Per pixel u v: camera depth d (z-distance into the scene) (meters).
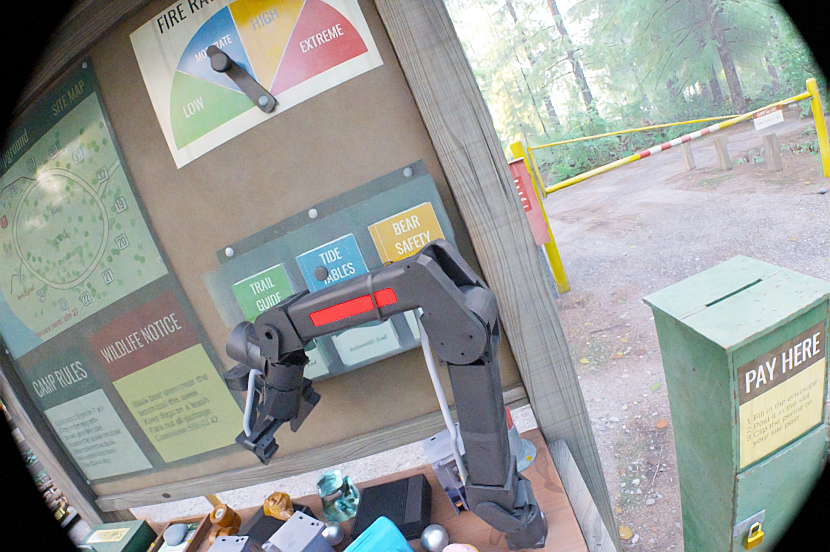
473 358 0.365
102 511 0.828
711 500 0.620
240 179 0.624
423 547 0.536
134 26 0.555
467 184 0.583
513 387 0.697
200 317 0.688
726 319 0.504
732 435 0.498
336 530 0.592
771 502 0.526
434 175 0.618
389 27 0.528
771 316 0.456
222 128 0.602
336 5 0.552
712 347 0.499
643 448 1.541
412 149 0.608
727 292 0.565
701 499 0.669
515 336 0.642
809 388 0.478
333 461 0.739
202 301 0.680
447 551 0.460
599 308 2.960
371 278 0.396
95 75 0.575
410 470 0.727
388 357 0.698
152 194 0.631
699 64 8.512
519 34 20.422
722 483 0.561
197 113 0.596
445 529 0.556
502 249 0.607
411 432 0.717
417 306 0.386
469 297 0.387
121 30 0.556
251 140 0.608
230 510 0.705
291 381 0.509
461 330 0.359
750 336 0.446
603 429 1.758
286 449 0.757
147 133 0.604
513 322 0.636
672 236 3.693
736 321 0.488
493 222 0.597
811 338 0.456
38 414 0.768
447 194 0.625
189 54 0.570
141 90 0.585
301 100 0.591
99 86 0.581
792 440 0.503
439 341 0.371
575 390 0.667
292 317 0.449
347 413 0.730
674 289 0.656
